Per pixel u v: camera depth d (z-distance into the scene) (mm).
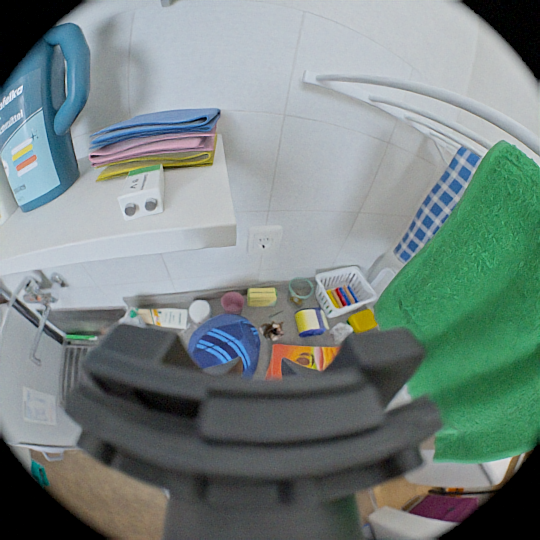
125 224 92
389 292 226
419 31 104
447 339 138
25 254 60
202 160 147
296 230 468
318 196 405
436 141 274
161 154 145
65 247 74
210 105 220
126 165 129
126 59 113
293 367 96
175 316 508
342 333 526
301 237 491
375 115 274
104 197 109
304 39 157
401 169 387
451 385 121
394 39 138
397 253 403
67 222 86
